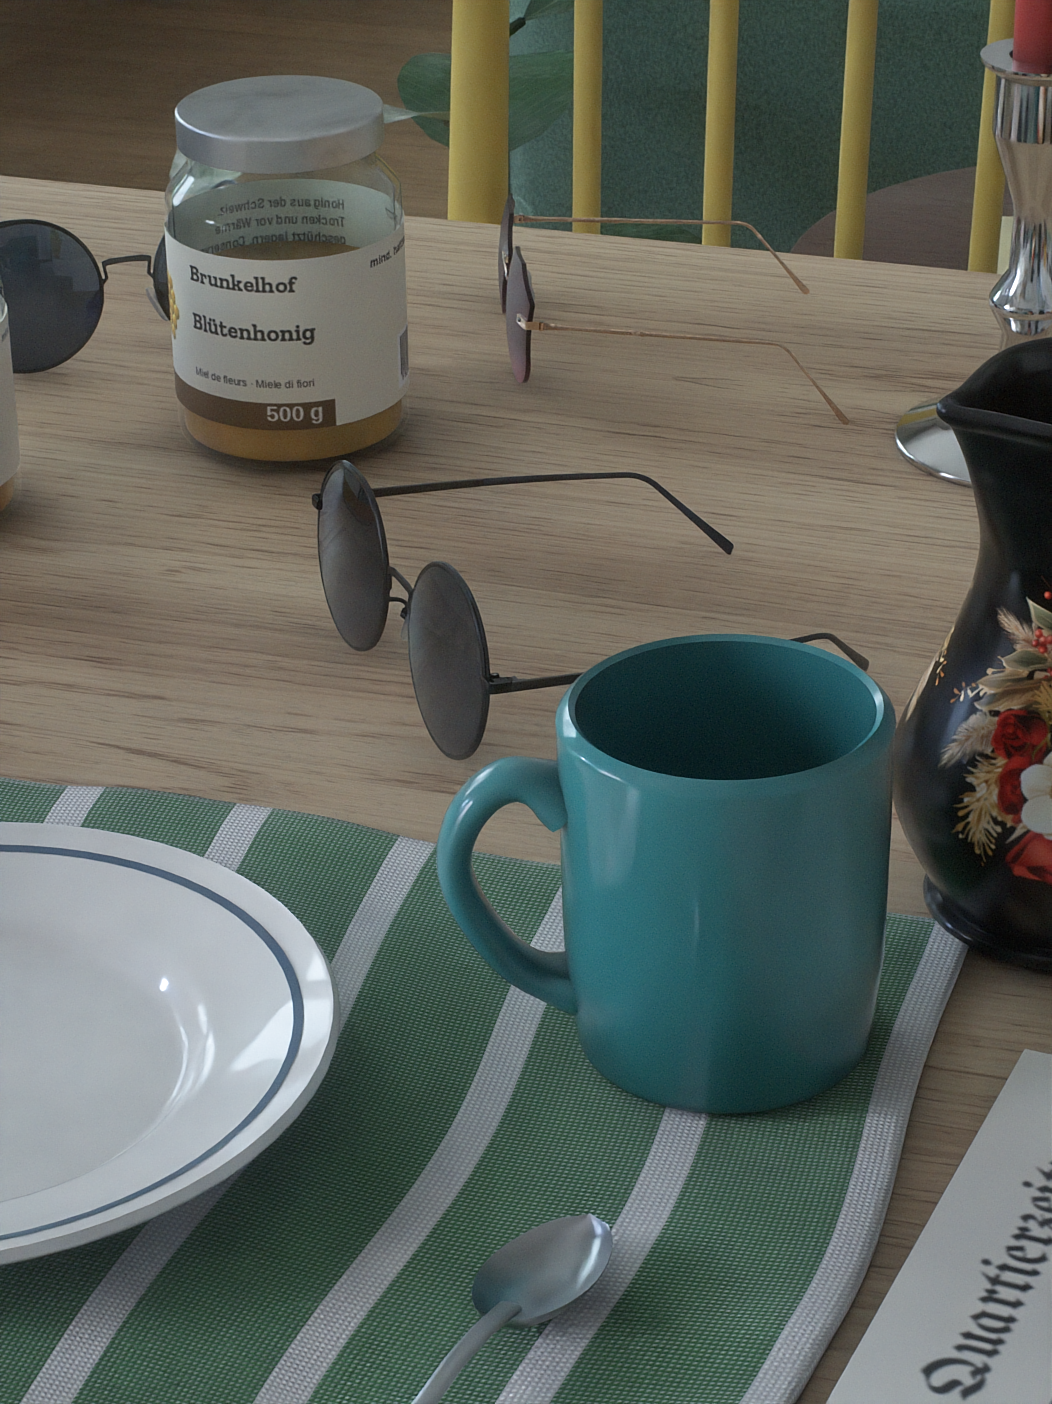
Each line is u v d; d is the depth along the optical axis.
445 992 0.895
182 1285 0.787
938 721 0.890
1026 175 1.153
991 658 0.878
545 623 1.089
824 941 0.820
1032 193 1.158
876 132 2.403
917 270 1.362
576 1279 0.782
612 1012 0.836
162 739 1.024
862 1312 0.778
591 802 0.813
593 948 0.833
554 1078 0.859
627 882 0.814
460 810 0.834
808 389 1.256
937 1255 0.787
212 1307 0.780
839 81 2.395
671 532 1.148
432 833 0.972
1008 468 0.854
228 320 1.170
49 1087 0.848
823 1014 0.830
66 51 4.166
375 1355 0.764
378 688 1.051
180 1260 0.795
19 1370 0.761
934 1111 0.848
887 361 1.279
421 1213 0.810
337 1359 0.763
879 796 0.818
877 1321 0.766
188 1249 0.799
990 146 1.627
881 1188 0.813
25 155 3.823
